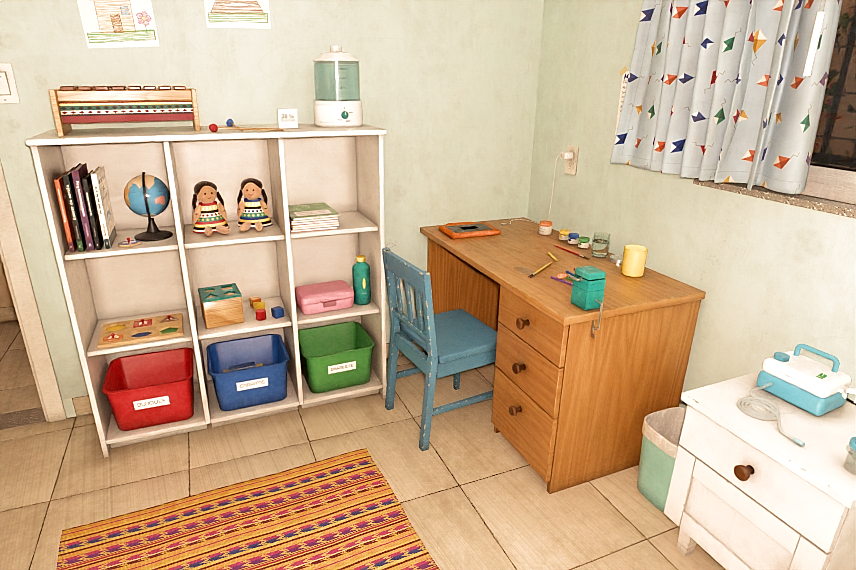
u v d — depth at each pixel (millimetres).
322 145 2044
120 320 1929
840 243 1291
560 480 1679
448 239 2146
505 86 2280
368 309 2052
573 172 2180
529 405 1691
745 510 1208
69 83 1691
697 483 1336
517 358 1724
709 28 1370
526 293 1608
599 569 1421
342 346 2321
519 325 1620
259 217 1899
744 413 1238
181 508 1602
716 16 1358
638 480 1696
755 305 1520
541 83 2311
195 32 1780
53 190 1566
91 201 1596
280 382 2003
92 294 1900
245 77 1883
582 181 2145
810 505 1065
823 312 1348
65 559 1420
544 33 2248
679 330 1666
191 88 1737
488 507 1628
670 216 1761
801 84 1231
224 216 1874
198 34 1785
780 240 1429
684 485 1367
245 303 2091
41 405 2096
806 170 1295
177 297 2019
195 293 2040
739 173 1425
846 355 1309
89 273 1874
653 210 1825
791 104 1268
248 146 1942
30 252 1800
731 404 1273
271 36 1872
